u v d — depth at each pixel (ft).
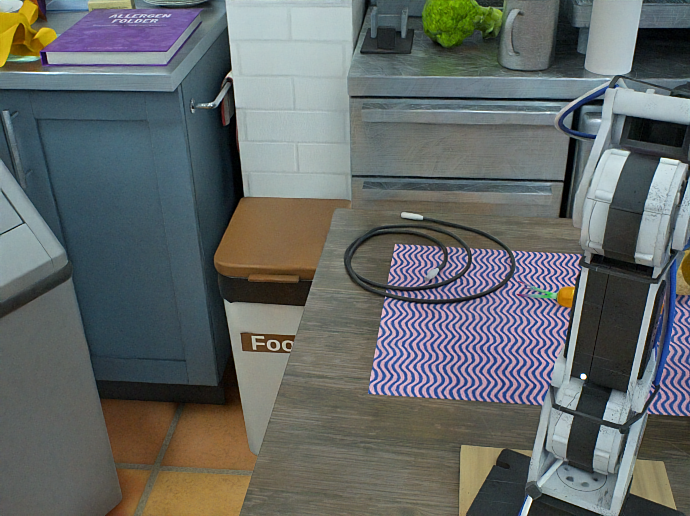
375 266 3.895
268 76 5.667
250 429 6.107
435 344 3.353
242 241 5.488
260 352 5.648
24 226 4.655
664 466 2.678
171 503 5.872
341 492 2.683
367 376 3.192
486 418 2.972
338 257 3.975
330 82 5.643
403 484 2.707
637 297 2.001
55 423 5.077
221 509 5.814
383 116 4.870
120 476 6.110
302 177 6.050
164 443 6.409
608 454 2.123
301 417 2.998
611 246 1.866
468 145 5.029
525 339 3.370
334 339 3.404
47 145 5.470
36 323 4.727
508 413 2.992
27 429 4.898
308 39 5.501
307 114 5.785
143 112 5.242
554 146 4.974
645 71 4.811
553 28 4.775
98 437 5.443
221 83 6.168
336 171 5.995
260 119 5.842
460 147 5.041
